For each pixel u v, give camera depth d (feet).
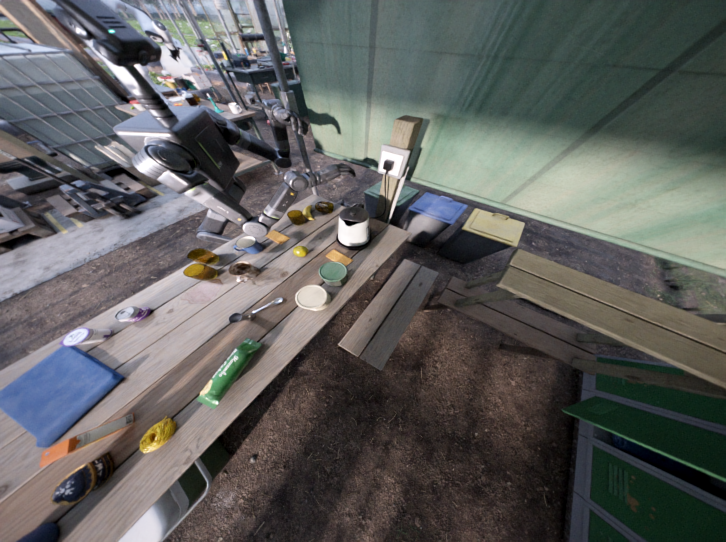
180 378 1.669
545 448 2.976
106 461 1.332
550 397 3.385
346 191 7.309
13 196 6.801
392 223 5.420
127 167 6.463
